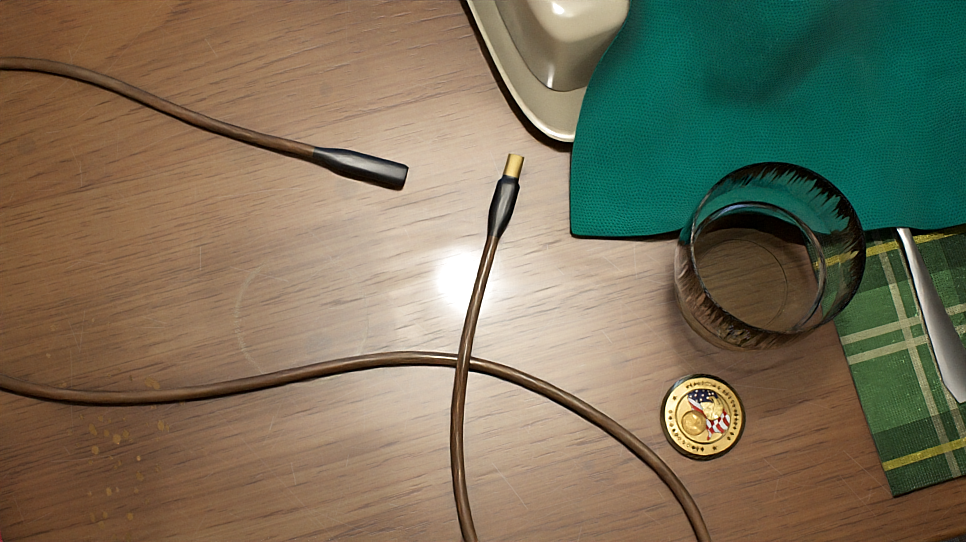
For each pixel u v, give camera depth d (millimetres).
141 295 886
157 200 899
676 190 916
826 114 924
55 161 900
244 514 864
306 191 905
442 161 914
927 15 938
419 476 874
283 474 870
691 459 885
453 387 886
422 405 882
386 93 921
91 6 921
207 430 872
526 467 878
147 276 889
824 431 893
